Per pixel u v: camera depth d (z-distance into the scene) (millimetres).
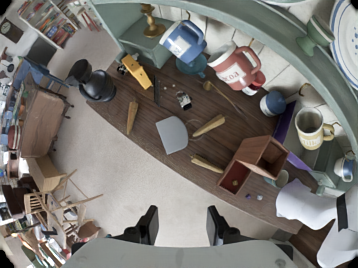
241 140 430
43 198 716
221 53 268
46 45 1403
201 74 435
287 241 1028
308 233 800
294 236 993
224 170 424
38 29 864
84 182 1358
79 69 283
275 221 380
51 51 1628
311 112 217
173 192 1277
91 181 1352
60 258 1107
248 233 1150
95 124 1420
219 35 340
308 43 99
